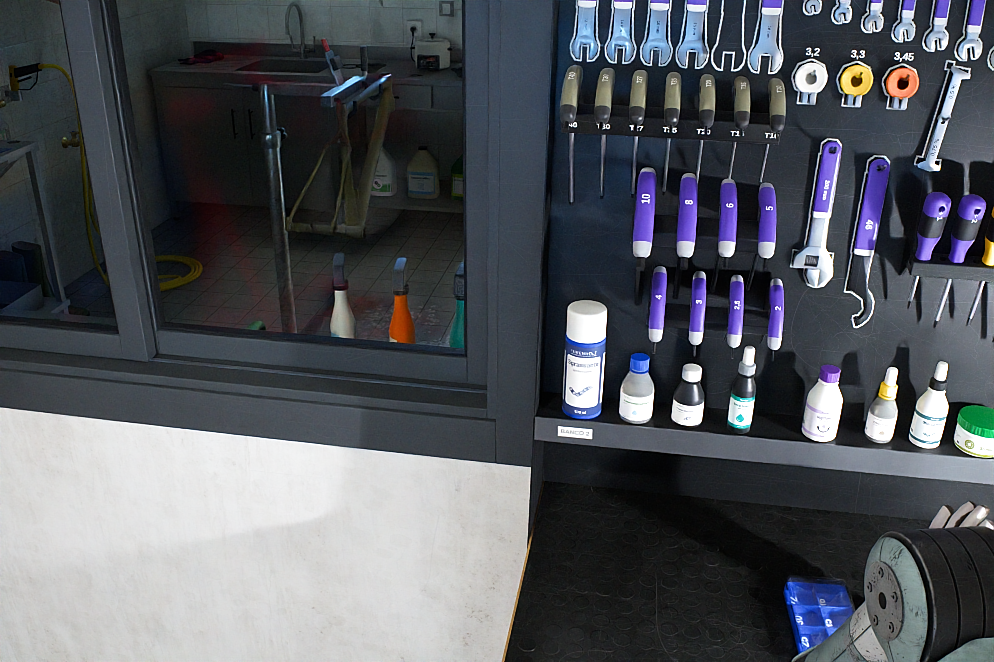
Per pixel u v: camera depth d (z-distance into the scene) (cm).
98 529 181.9
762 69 118.3
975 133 116.4
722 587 130.1
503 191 135.2
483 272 151.2
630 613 125.3
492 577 168.9
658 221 114.4
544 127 130.0
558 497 149.5
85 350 167.8
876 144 119.2
